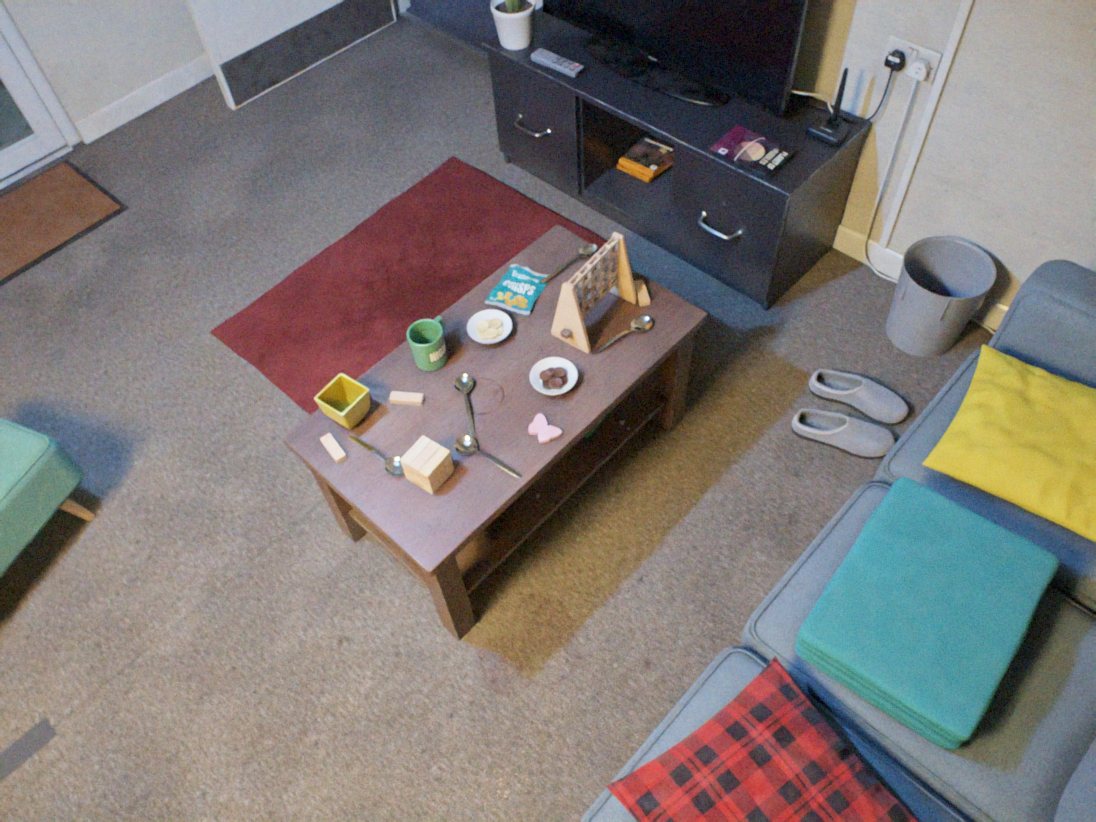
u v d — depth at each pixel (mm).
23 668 2144
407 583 2215
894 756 1523
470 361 2062
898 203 2541
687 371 2275
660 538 2247
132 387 2655
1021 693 1534
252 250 2984
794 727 1436
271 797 1931
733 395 2501
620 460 2394
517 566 2225
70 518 2392
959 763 1478
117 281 2934
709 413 2469
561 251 2262
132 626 2192
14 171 3303
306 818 1901
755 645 1650
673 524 2268
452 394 2007
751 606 2124
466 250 2911
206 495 2409
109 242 3053
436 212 3032
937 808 1455
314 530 2323
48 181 3264
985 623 1518
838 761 1408
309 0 3428
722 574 2178
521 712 2007
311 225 3042
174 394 2629
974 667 1475
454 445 1911
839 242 2794
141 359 2720
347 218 3052
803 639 1532
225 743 2006
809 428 2353
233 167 3260
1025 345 1982
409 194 3098
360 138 3317
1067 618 1619
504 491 1845
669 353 2061
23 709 2083
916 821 1377
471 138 3276
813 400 2473
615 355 2046
